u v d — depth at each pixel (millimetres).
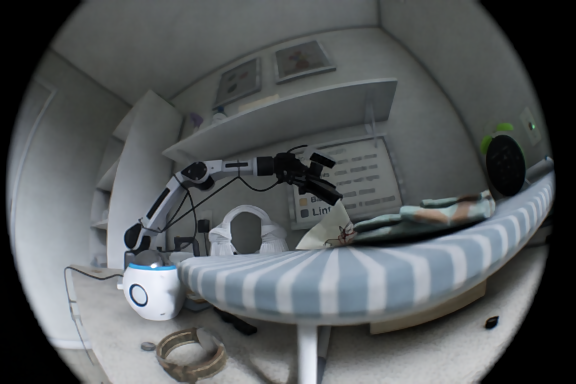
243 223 665
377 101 472
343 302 60
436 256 51
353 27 794
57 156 437
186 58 957
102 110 860
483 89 207
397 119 552
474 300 73
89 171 787
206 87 1101
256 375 89
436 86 502
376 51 674
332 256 146
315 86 732
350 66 700
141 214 674
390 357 79
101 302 137
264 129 614
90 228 707
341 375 77
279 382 79
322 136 647
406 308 53
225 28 792
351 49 735
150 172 765
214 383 70
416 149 499
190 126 1001
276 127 609
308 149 363
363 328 151
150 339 109
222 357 97
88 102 673
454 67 318
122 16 309
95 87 703
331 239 351
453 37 205
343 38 787
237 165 462
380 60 650
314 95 463
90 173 797
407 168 500
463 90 334
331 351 119
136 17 401
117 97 1007
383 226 190
